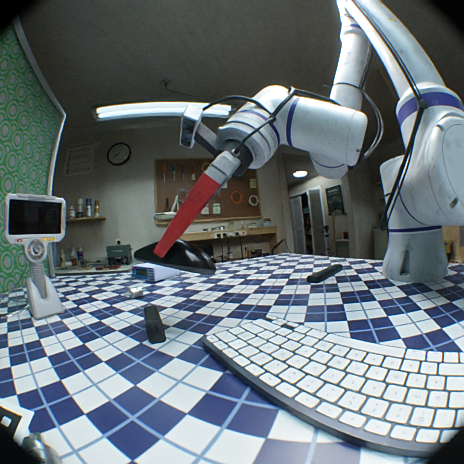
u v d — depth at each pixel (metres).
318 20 0.618
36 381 0.073
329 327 0.219
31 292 0.221
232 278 0.600
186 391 0.129
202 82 1.362
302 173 4.347
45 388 0.072
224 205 2.106
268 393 0.113
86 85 0.969
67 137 1.508
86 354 0.161
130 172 1.790
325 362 0.140
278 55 1.047
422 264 0.257
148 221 1.838
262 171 2.285
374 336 0.164
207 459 0.054
